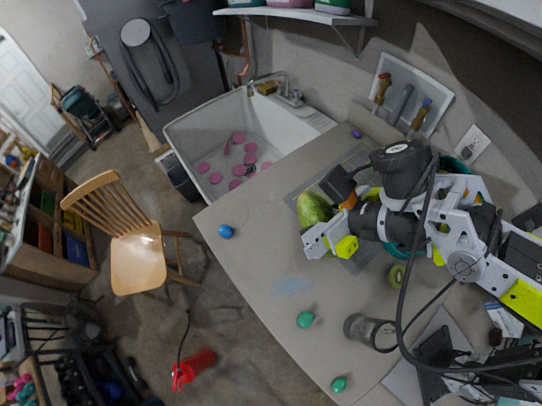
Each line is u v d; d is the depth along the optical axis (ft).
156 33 2.103
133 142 6.964
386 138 1.760
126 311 3.922
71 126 5.838
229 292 4.105
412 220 0.602
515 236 0.260
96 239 4.969
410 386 0.793
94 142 7.023
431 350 0.880
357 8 1.011
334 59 1.723
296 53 2.076
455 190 0.427
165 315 3.894
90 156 7.143
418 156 0.476
